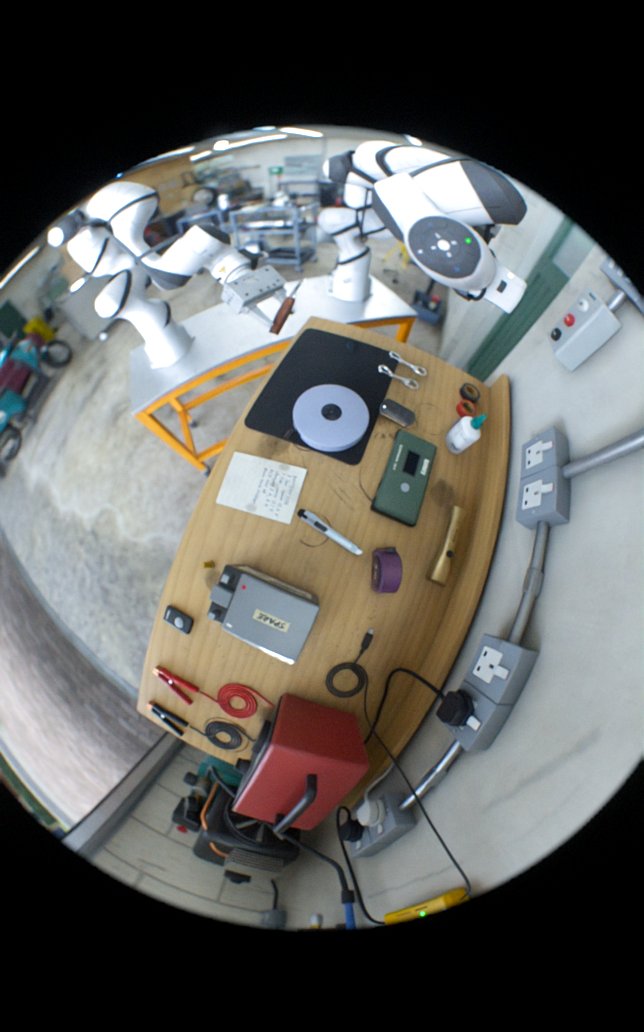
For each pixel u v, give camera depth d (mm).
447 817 129
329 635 417
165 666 406
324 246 1689
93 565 1220
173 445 883
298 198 2032
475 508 445
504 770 126
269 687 403
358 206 237
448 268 112
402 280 1566
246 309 381
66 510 1271
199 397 1129
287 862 165
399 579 360
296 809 182
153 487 1281
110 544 1238
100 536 1245
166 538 1243
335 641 415
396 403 453
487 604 344
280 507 440
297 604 322
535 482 264
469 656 327
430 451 424
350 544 432
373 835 165
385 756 325
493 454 422
